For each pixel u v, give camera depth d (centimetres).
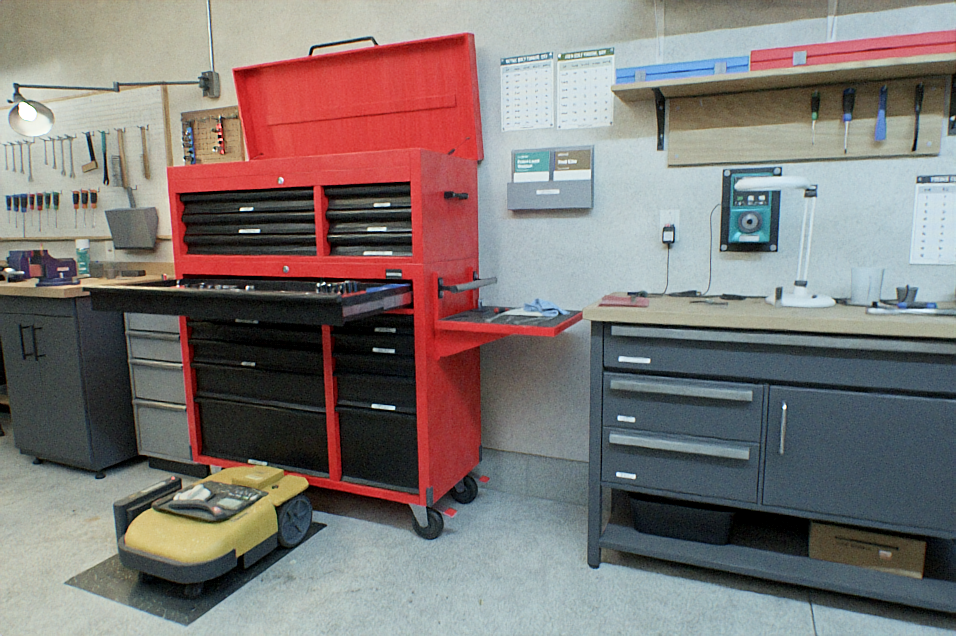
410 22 253.6
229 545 192.0
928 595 170.4
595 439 200.3
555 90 233.9
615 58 223.6
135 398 290.0
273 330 235.6
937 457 162.7
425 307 208.4
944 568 183.5
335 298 170.0
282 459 246.6
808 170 204.2
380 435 225.6
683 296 214.0
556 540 226.5
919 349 158.4
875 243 199.5
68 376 276.3
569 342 246.0
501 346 258.1
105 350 283.2
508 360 257.7
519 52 237.3
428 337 211.4
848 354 167.7
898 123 190.8
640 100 221.7
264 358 242.7
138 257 337.6
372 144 265.8
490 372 261.8
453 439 234.0
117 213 323.0
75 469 299.0
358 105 261.5
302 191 223.3
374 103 258.2
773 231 210.4
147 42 312.9
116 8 318.3
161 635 175.2
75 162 343.8
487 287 256.8
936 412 161.3
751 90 206.4
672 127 217.4
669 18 214.5
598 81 226.9
